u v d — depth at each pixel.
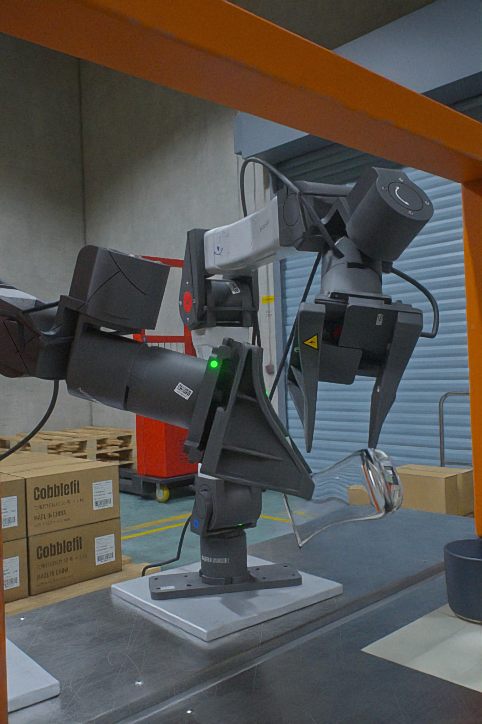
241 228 0.775
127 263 0.494
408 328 0.526
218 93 0.716
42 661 0.702
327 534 1.180
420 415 4.526
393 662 0.669
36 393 7.307
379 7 4.793
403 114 0.849
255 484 0.488
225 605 0.812
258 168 5.710
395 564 0.991
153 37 0.591
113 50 0.612
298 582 0.874
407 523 1.239
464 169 1.038
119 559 3.015
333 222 0.627
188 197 6.404
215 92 0.713
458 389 4.318
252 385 0.494
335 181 5.082
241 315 0.867
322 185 0.649
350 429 4.953
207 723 0.567
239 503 0.847
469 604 0.754
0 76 7.147
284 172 5.456
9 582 2.656
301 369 0.549
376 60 4.323
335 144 5.073
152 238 6.838
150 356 0.511
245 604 0.812
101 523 2.957
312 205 0.632
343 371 0.594
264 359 5.700
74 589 2.788
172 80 0.680
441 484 2.849
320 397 5.156
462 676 0.634
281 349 5.404
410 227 0.559
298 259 5.355
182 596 0.844
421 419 4.516
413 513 1.318
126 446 6.935
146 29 0.577
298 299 5.337
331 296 0.544
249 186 5.794
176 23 0.596
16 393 7.149
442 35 3.980
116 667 0.681
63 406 7.527
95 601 0.879
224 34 0.636
